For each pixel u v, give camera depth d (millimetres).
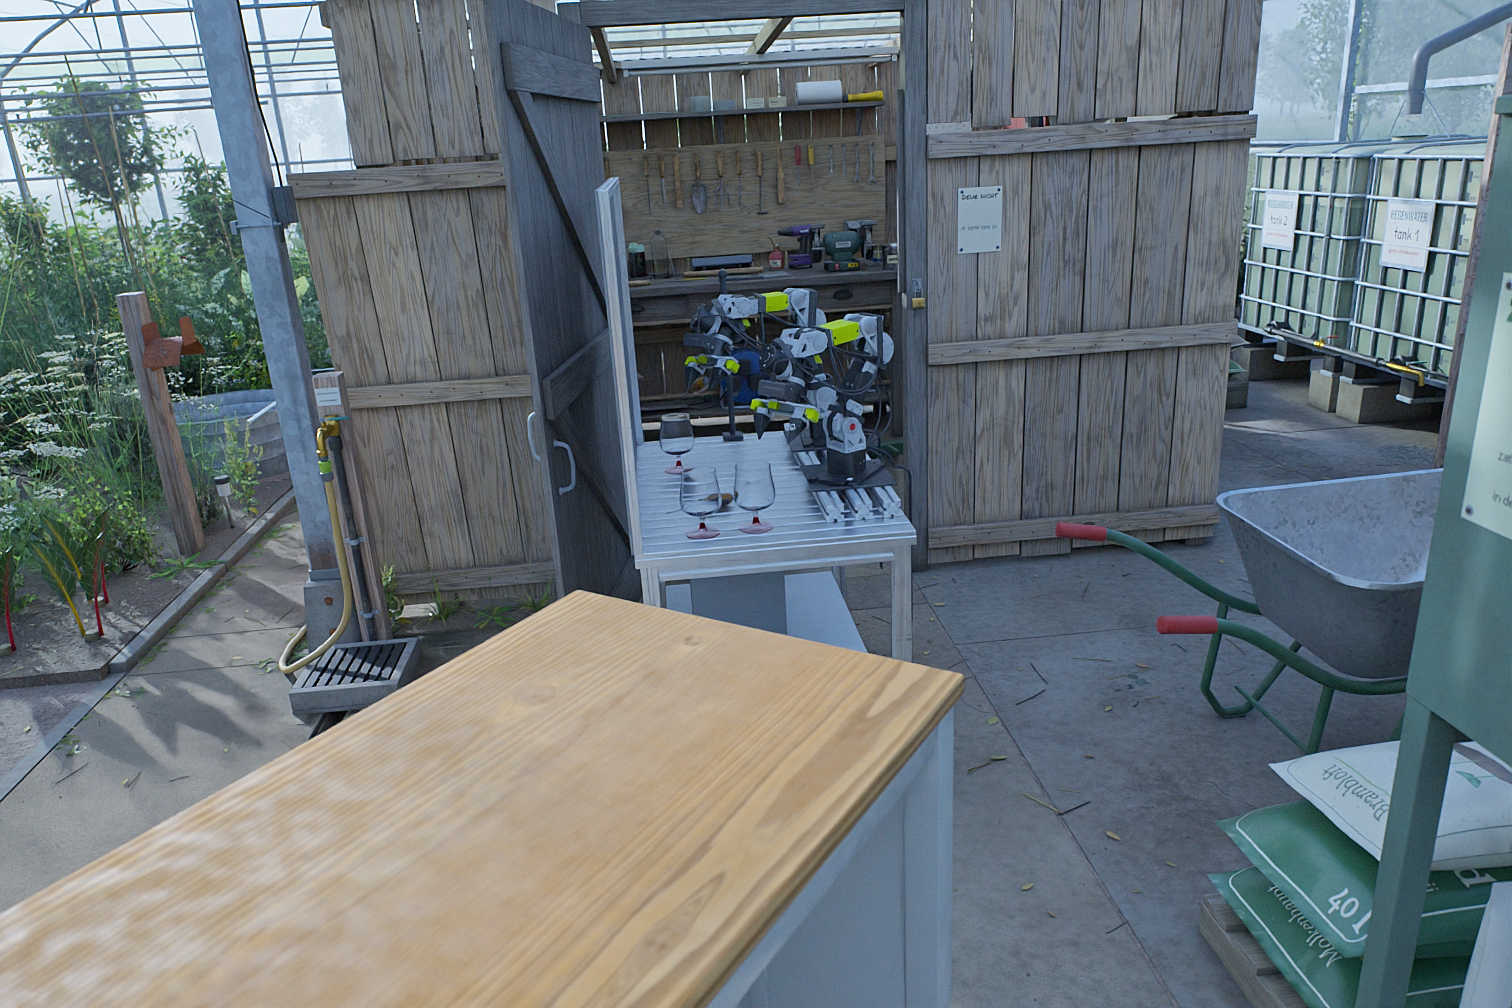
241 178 3088
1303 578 2353
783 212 5767
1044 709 2943
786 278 5319
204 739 3052
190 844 1068
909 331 3616
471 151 3308
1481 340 1254
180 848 1063
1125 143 3450
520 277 2490
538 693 1325
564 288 2834
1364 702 2881
